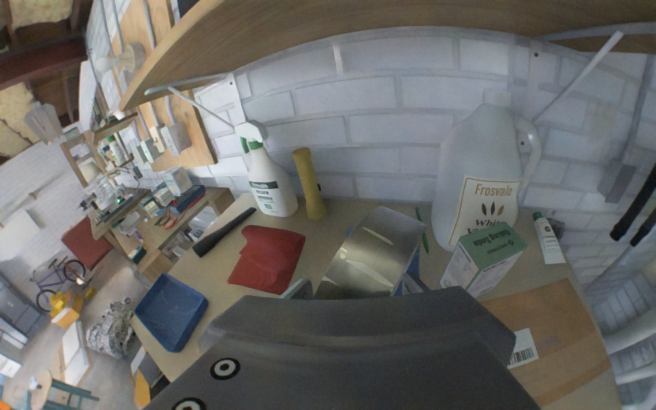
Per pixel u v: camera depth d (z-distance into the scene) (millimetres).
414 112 330
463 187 225
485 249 173
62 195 1106
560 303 147
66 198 1177
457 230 266
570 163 234
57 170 999
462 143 218
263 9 121
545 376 86
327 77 337
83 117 1052
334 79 337
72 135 889
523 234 285
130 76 398
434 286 261
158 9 247
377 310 54
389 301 58
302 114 399
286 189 441
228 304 280
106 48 372
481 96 258
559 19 66
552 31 98
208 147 532
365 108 353
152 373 457
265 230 381
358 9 159
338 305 60
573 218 285
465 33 205
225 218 515
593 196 226
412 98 311
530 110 223
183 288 302
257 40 209
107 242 1720
